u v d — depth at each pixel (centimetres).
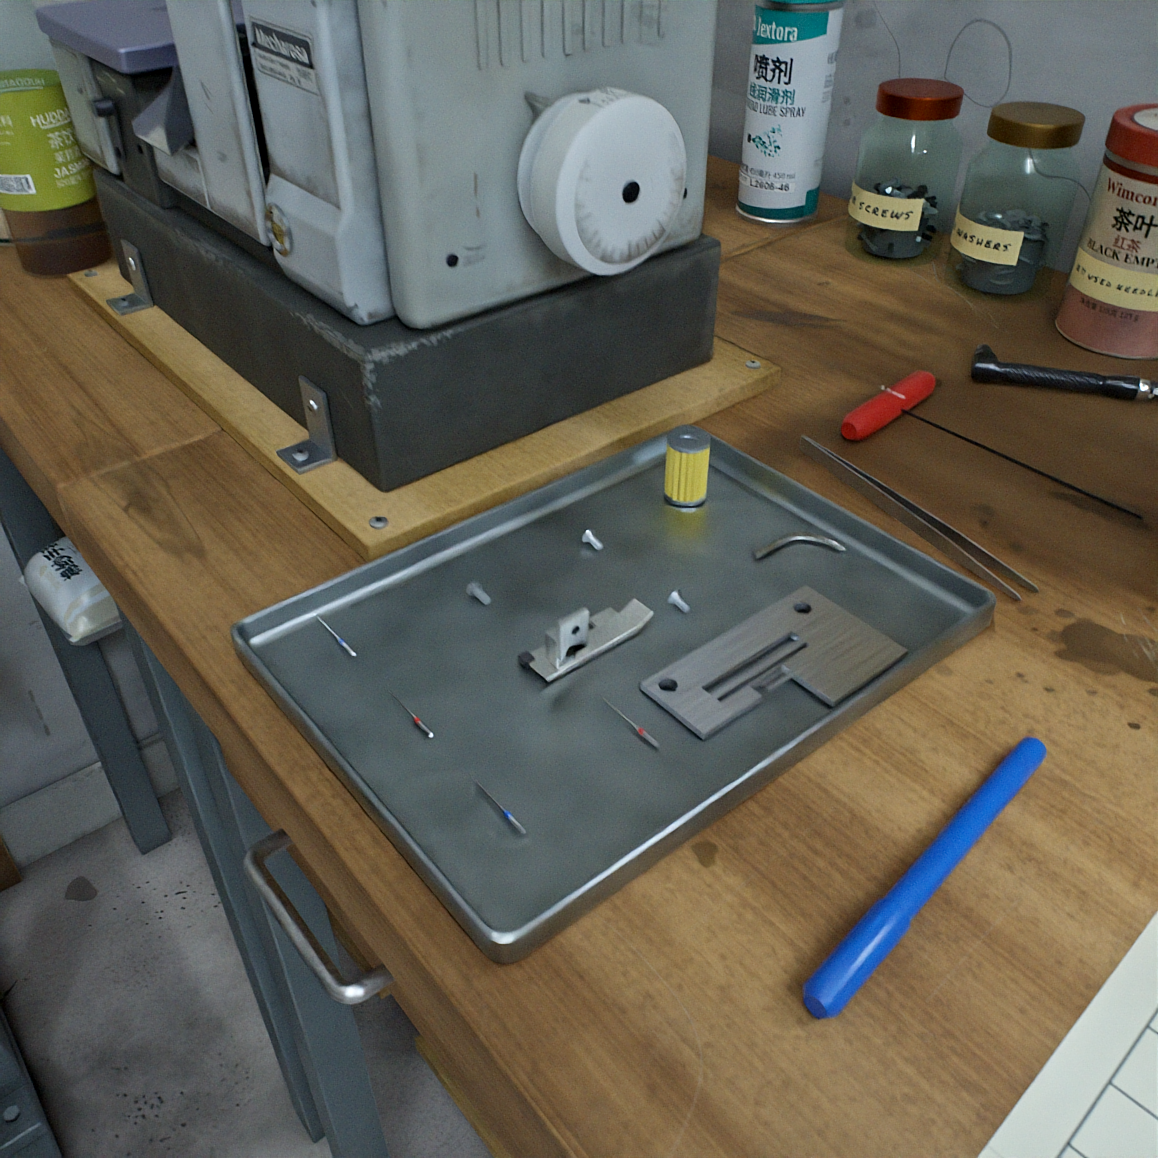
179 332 65.1
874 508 52.1
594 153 44.1
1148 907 34.2
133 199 63.0
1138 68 68.4
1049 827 36.7
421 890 34.7
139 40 55.3
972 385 62.0
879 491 51.8
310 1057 81.2
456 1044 33.5
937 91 70.7
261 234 51.4
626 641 43.9
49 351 65.8
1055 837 36.4
